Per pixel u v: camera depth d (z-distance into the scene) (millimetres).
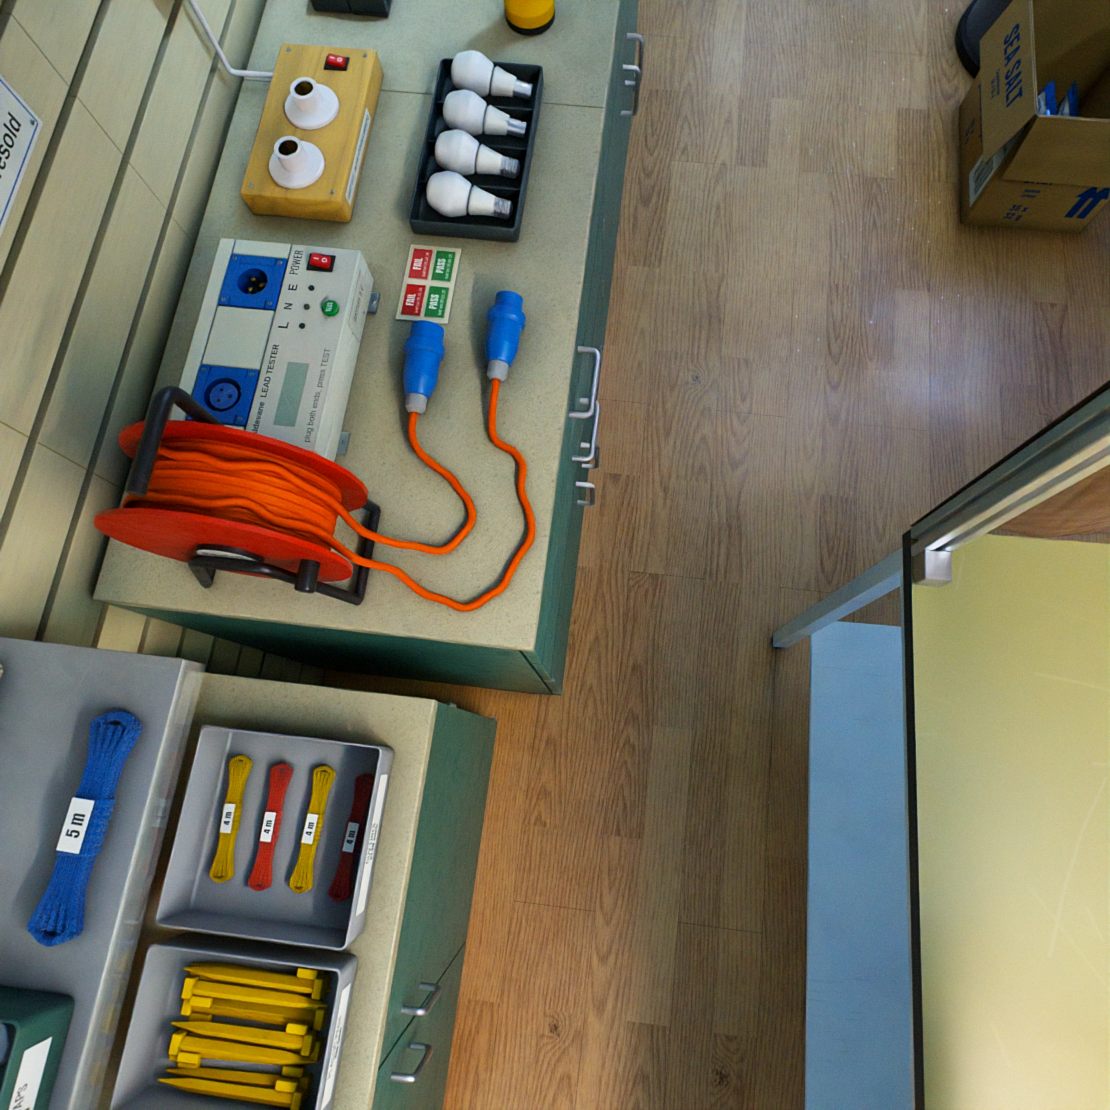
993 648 951
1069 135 1781
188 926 889
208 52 1099
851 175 2165
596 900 1671
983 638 955
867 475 1923
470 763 1385
